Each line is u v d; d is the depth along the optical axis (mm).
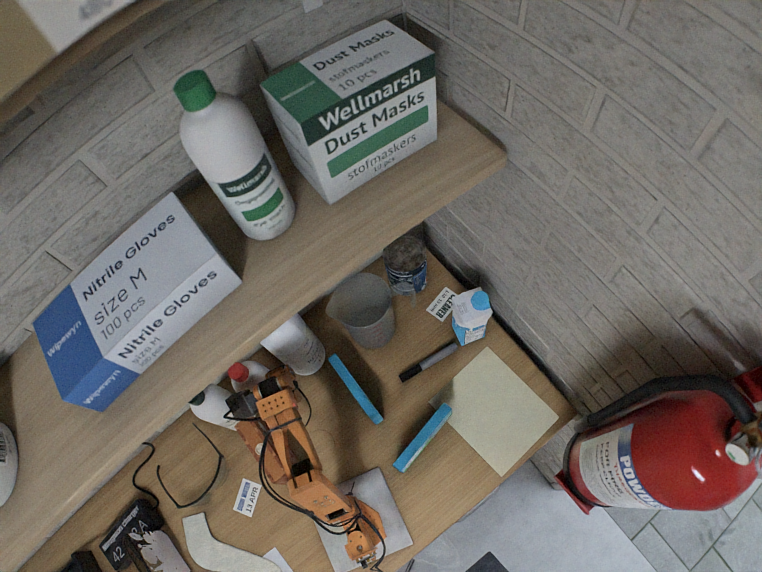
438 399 891
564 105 408
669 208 395
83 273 396
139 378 432
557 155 479
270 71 439
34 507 392
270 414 619
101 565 797
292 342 739
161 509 834
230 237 475
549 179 519
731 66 239
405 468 820
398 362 913
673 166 352
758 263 343
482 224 754
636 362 633
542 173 521
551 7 324
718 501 387
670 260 443
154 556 725
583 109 392
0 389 430
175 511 833
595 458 587
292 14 395
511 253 741
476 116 542
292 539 821
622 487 517
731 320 413
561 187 515
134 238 405
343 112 379
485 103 513
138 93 348
